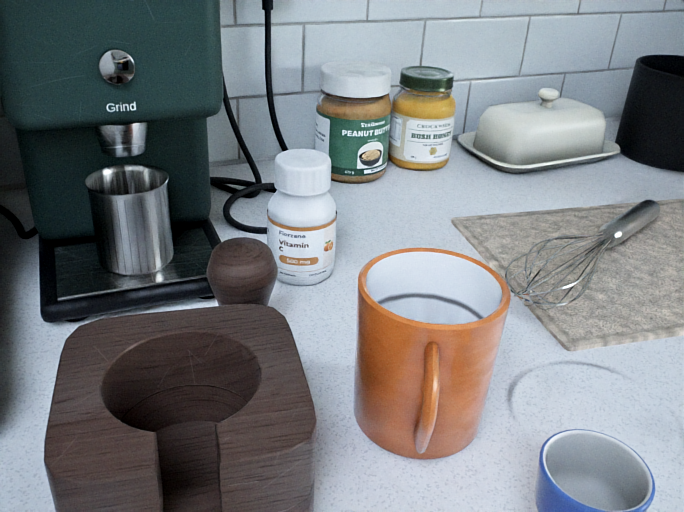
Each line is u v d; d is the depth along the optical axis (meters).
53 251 0.518
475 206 0.681
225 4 0.667
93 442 0.278
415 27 0.766
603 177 0.768
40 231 0.517
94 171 0.507
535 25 0.833
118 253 0.475
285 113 0.749
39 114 0.413
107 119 0.431
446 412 0.356
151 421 0.365
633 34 0.905
